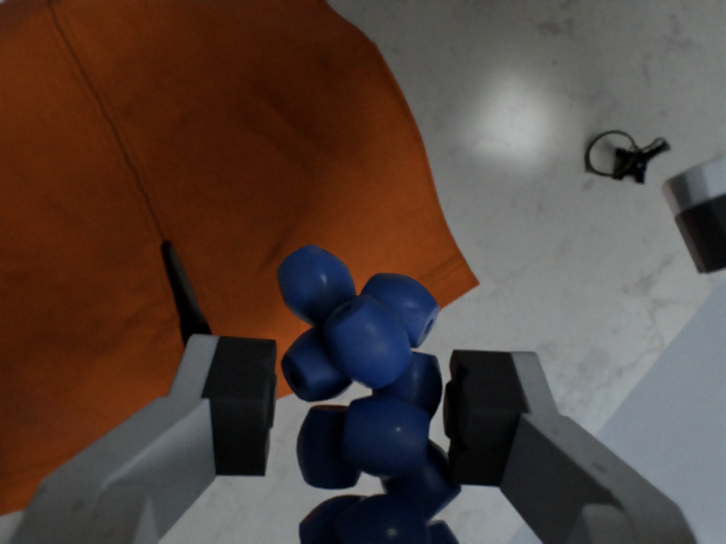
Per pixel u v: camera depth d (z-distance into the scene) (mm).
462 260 425
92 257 399
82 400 364
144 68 396
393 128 371
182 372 97
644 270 431
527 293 426
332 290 110
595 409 420
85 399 364
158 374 365
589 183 436
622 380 423
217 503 403
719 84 448
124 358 369
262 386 96
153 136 408
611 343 425
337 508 106
